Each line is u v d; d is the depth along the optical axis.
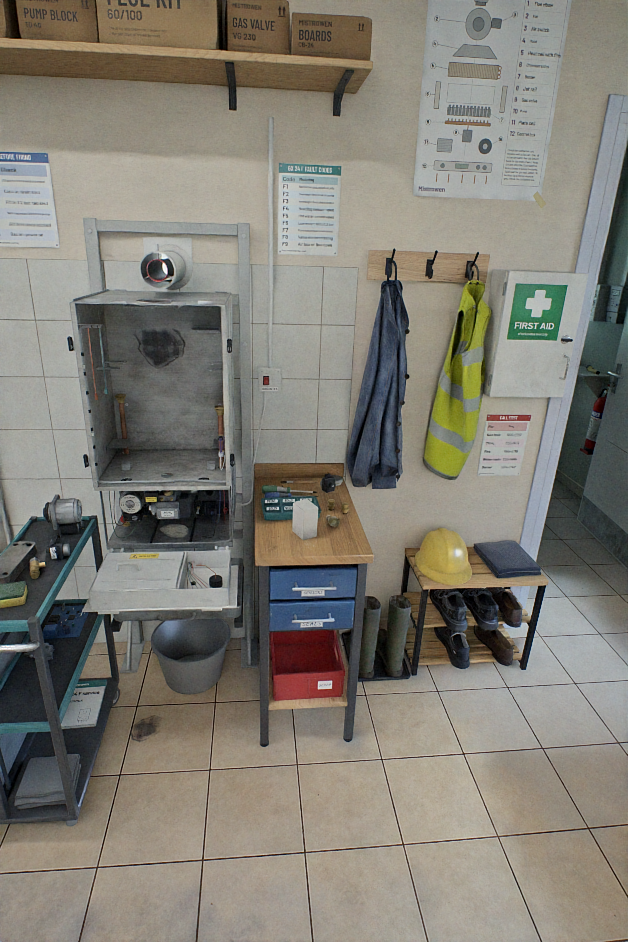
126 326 1.774
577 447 4.080
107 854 1.565
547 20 1.670
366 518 2.296
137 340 1.794
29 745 1.750
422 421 2.152
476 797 1.771
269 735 1.976
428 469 2.236
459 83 1.714
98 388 1.689
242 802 1.731
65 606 1.885
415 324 2.001
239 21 1.439
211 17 1.399
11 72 1.573
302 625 1.736
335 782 1.808
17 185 1.706
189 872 1.528
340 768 1.858
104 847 1.583
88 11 1.398
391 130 1.751
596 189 1.868
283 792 1.768
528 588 2.509
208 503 1.964
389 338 1.881
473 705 2.137
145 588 1.571
